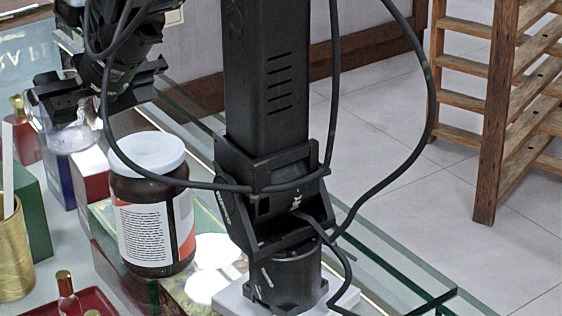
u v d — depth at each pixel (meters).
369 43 3.182
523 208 2.375
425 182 2.512
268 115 0.605
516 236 2.258
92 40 0.826
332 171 2.582
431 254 2.203
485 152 2.204
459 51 3.365
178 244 0.730
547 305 2.004
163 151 0.704
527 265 2.145
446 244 2.239
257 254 0.641
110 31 0.789
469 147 2.688
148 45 0.804
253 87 0.590
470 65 2.504
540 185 2.478
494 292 2.057
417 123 2.837
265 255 0.646
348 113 2.913
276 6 0.564
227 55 0.605
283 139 0.624
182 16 2.679
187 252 0.743
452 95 2.603
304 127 0.631
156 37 0.791
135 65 0.828
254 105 0.597
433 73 2.576
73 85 0.850
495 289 2.067
